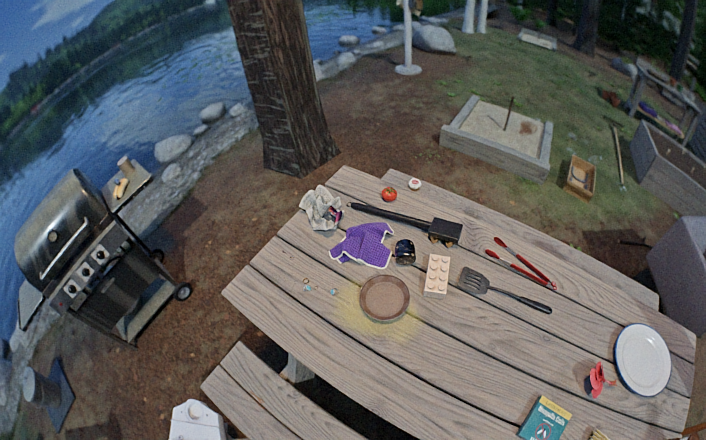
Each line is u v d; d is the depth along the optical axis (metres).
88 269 0.974
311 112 2.095
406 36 3.236
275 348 1.444
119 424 1.064
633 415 0.410
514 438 0.502
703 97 4.396
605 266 1.062
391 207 1.040
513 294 0.750
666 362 0.448
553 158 2.230
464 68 3.660
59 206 0.832
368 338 0.744
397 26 6.417
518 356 0.646
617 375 0.517
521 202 1.931
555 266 0.802
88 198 0.941
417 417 0.590
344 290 0.846
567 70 3.852
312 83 1.949
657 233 1.534
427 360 0.685
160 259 1.873
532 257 0.839
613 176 2.020
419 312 0.776
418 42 4.220
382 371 0.680
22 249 0.675
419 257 0.894
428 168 2.251
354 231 0.938
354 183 1.140
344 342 0.743
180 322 1.565
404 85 3.310
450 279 0.832
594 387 0.488
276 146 2.247
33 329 1.609
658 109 3.132
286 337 0.763
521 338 0.677
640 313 0.613
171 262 1.885
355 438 0.795
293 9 1.471
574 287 0.741
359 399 0.637
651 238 1.521
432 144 2.455
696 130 2.091
